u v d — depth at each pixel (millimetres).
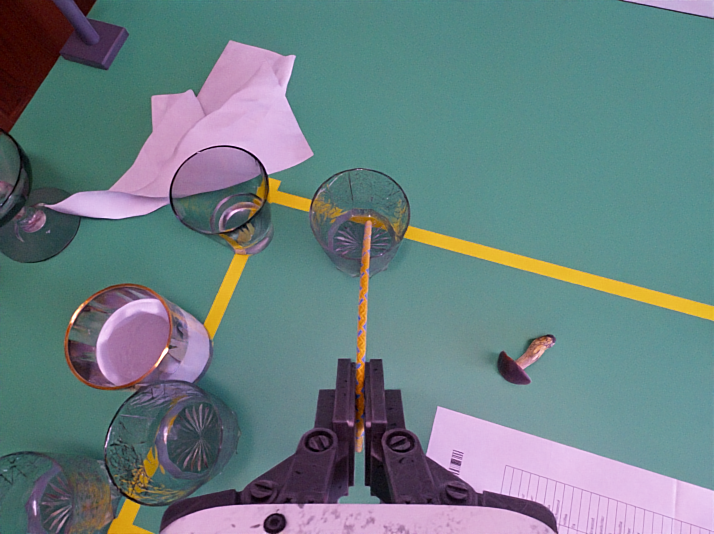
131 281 467
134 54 562
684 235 465
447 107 524
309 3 581
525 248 466
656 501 389
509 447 405
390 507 112
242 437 415
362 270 191
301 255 471
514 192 486
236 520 108
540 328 439
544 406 416
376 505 112
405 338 440
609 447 403
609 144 502
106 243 482
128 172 507
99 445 417
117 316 391
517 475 398
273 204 491
